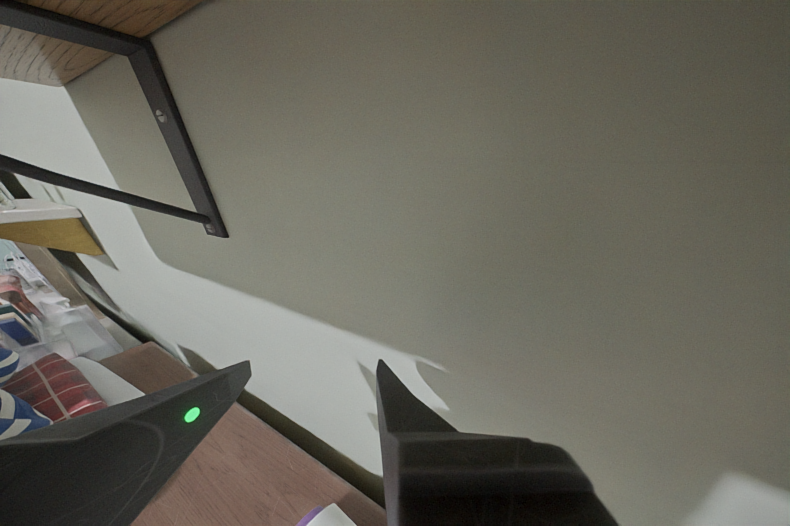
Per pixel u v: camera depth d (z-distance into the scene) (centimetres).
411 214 10.3
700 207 6.2
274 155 12.5
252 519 22.6
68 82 19.0
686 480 9.9
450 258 10.4
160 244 27.1
